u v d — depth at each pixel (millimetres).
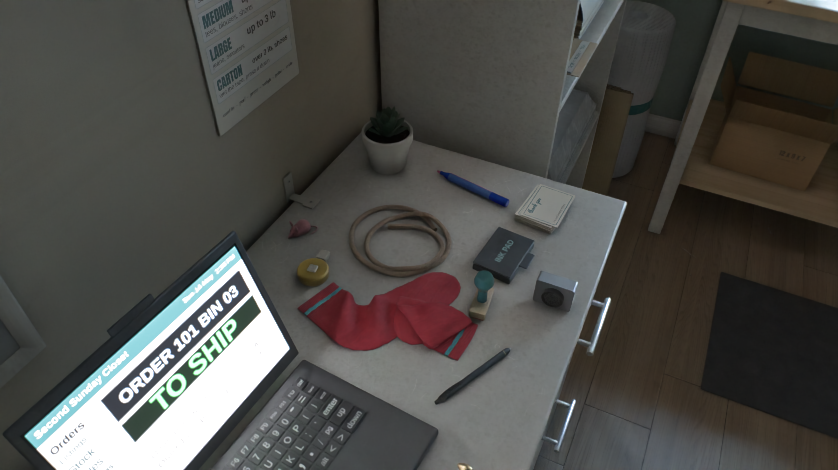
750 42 2263
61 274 738
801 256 2119
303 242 1078
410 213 1118
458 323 936
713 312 1937
